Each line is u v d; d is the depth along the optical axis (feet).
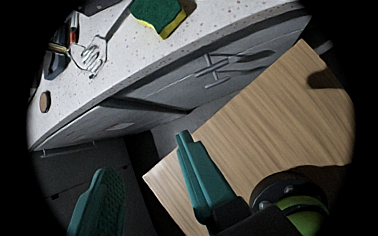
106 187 0.297
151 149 4.343
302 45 0.929
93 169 3.010
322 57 2.914
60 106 1.225
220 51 1.214
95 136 2.520
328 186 0.914
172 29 0.846
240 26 0.815
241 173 1.104
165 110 2.614
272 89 1.012
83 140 2.474
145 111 2.063
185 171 0.230
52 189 2.089
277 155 1.023
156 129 4.261
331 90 0.888
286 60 0.971
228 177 1.135
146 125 3.293
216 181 0.189
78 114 1.266
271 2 0.687
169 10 0.772
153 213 4.449
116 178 0.349
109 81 1.024
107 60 1.024
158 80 1.378
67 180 2.412
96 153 3.216
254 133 1.064
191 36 0.830
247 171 1.091
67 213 2.170
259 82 1.036
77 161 2.729
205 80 1.836
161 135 4.222
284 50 1.620
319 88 0.914
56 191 2.145
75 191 2.479
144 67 0.937
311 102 0.937
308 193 0.838
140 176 4.512
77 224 0.196
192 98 2.542
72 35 1.086
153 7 0.803
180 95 2.116
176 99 2.256
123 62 0.980
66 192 2.312
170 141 4.146
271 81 1.011
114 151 3.737
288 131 0.994
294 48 0.948
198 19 0.812
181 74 1.421
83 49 1.105
